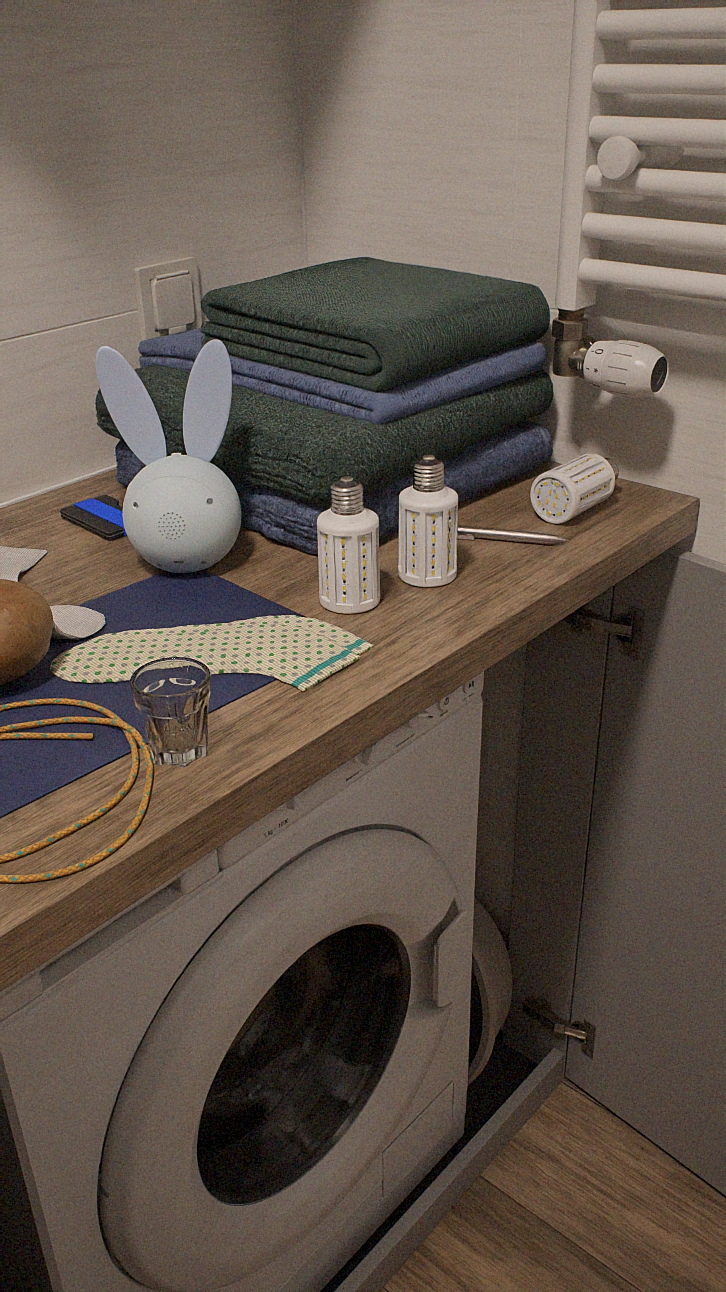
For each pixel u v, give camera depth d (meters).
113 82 1.100
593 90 0.973
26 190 1.066
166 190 1.186
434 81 1.158
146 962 0.896
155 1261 0.992
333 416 1.021
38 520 1.115
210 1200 1.045
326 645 0.864
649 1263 1.371
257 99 1.238
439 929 1.250
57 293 1.126
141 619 0.920
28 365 1.126
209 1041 0.941
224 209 1.251
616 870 1.376
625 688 1.262
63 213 1.103
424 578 0.959
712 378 1.080
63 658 0.858
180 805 0.702
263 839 0.958
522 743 1.405
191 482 0.947
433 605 0.936
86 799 0.710
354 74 1.220
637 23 0.923
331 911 1.018
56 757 0.748
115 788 0.719
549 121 1.091
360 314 1.016
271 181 1.290
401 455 1.007
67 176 1.094
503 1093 1.589
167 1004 0.929
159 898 0.899
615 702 1.281
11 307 1.092
